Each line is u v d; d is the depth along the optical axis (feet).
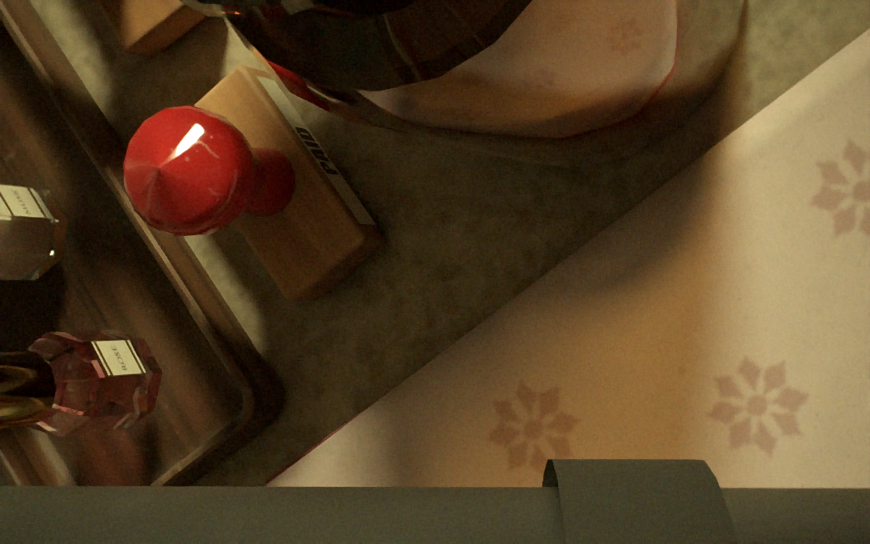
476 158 1.465
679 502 0.217
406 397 1.450
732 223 1.345
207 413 1.555
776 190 1.332
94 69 1.602
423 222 1.484
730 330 1.348
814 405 1.325
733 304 1.346
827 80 1.316
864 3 1.343
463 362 1.431
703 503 0.216
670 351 1.366
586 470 0.229
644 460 0.235
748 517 0.221
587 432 1.392
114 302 1.588
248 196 1.343
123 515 0.225
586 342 1.391
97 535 0.220
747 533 0.217
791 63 1.365
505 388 1.418
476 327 1.426
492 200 1.460
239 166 1.318
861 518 0.221
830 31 1.354
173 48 1.571
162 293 1.570
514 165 1.452
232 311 1.554
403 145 1.489
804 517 0.221
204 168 1.307
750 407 1.343
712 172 1.350
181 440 1.566
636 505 0.216
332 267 1.449
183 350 1.563
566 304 1.397
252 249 1.546
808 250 1.324
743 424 1.346
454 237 1.474
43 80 1.539
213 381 1.552
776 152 1.331
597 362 1.388
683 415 1.363
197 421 1.559
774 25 1.370
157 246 1.501
